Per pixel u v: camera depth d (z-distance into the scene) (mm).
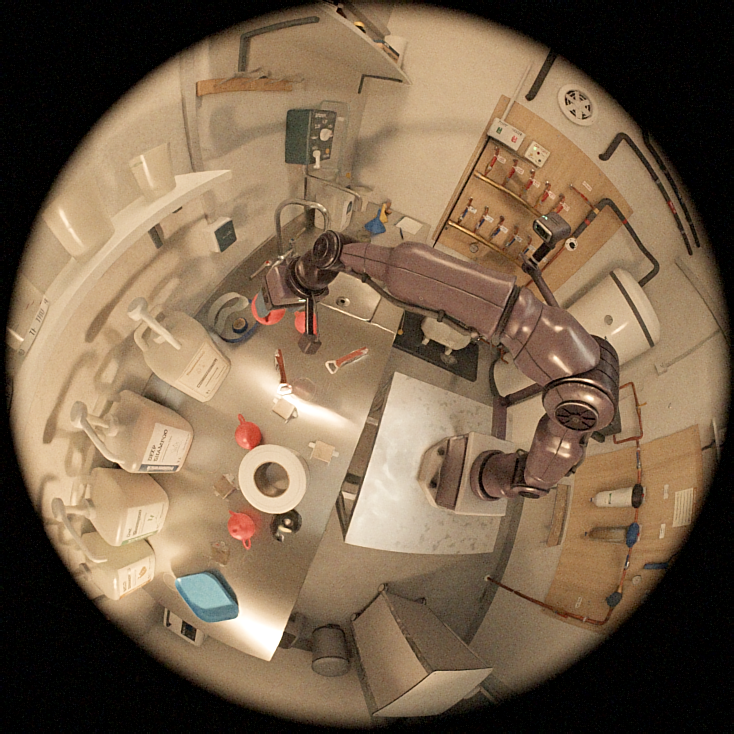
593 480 746
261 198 528
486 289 130
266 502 341
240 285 657
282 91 235
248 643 170
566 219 701
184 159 197
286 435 506
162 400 438
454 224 1057
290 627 557
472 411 677
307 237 862
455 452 487
